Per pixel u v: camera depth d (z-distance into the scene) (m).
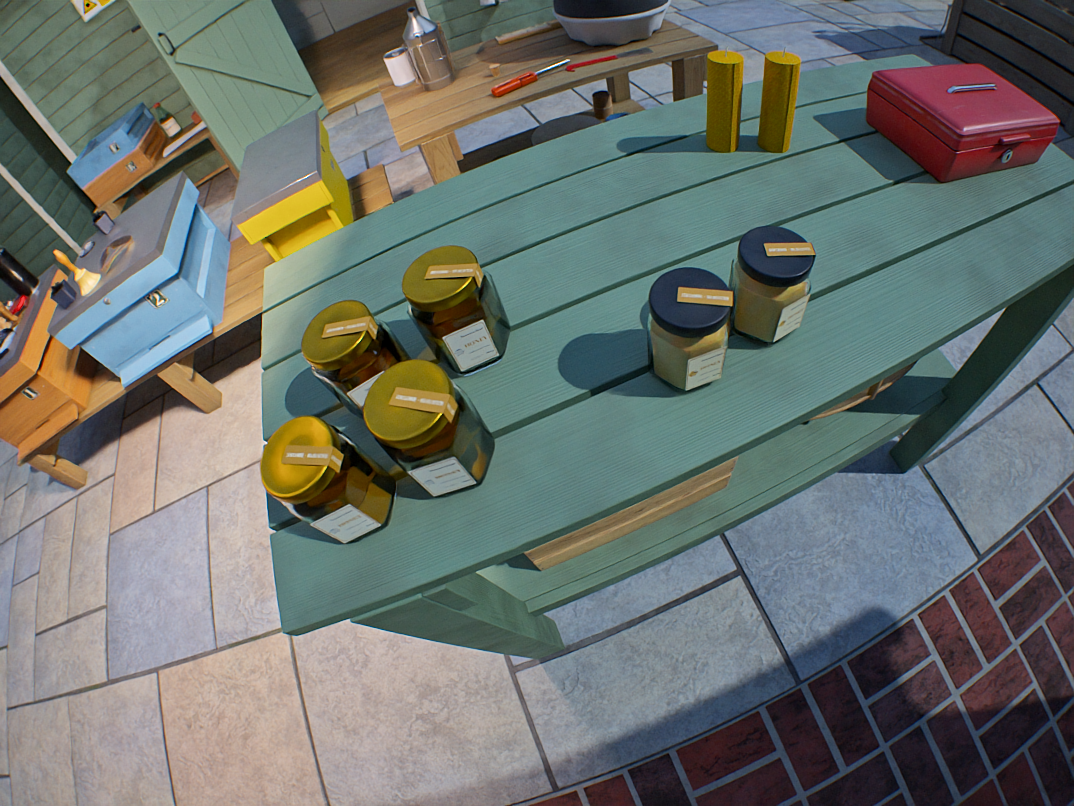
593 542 0.807
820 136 0.538
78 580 1.391
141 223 1.235
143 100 2.202
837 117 0.556
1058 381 1.037
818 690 0.871
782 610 0.976
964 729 0.730
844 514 1.045
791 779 0.793
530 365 0.441
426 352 0.474
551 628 0.972
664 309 0.339
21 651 1.276
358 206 1.546
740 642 0.964
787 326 0.381
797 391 0.376
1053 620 0.767
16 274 1.191
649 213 0.513
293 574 0.384
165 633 1.224
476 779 0.919
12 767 1.019
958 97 0.424
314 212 1.282
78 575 1.403
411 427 0.316
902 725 0.780
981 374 0.712
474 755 0.948
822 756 0.798
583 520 0.366
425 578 0.362
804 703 0.866
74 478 1.572
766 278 0.339
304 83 2.526
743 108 0.595
